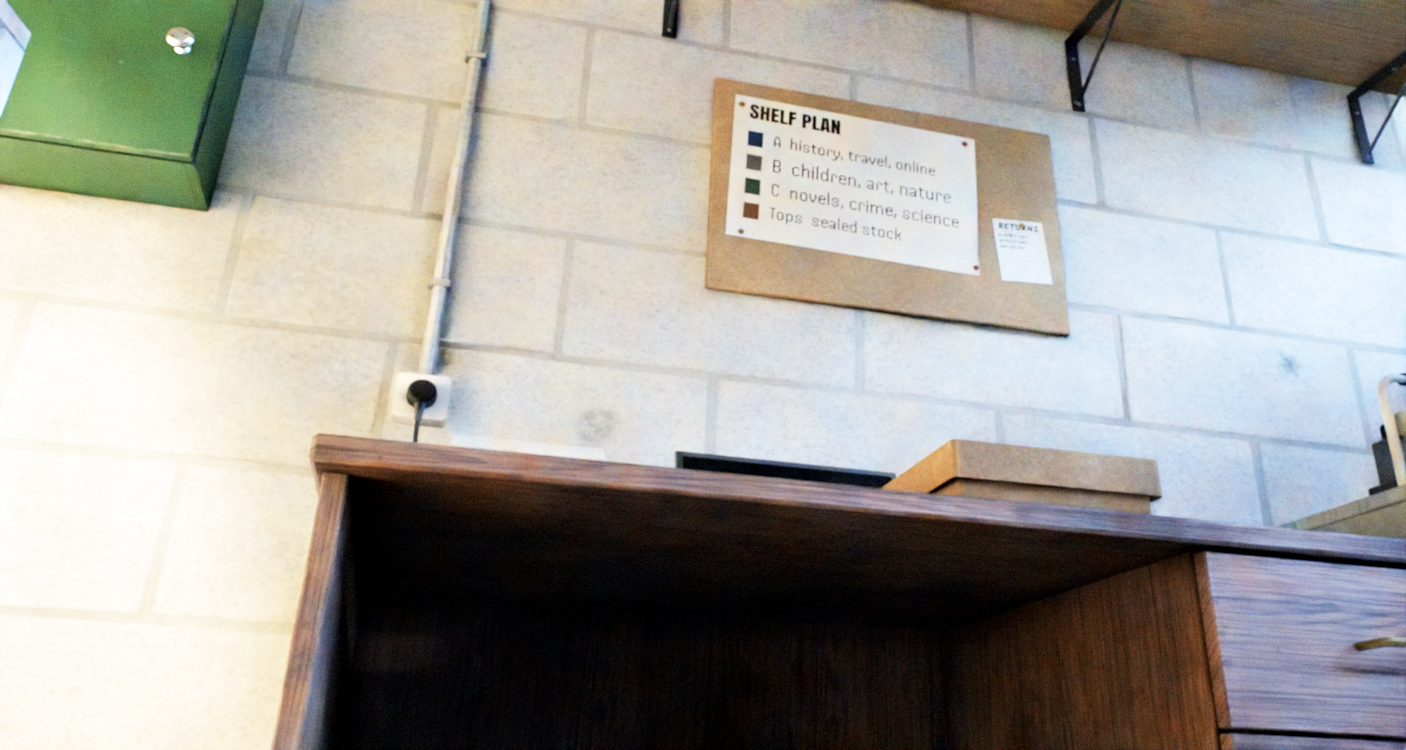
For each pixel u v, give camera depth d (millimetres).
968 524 1018
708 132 1873
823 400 1722
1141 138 2107
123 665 1351
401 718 1348
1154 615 1121
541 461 933
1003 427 1782
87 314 1507
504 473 922
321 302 1592
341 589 1017
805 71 1976
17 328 1480
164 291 1546
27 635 1339
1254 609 1054
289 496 1476
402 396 1529
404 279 1637
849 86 1987
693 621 1480
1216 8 2062
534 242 1713
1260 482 1859
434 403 1545
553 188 1760
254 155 1659
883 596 1343
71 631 1352
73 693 1327
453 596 1420
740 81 1912
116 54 1503
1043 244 1927
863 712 1486
